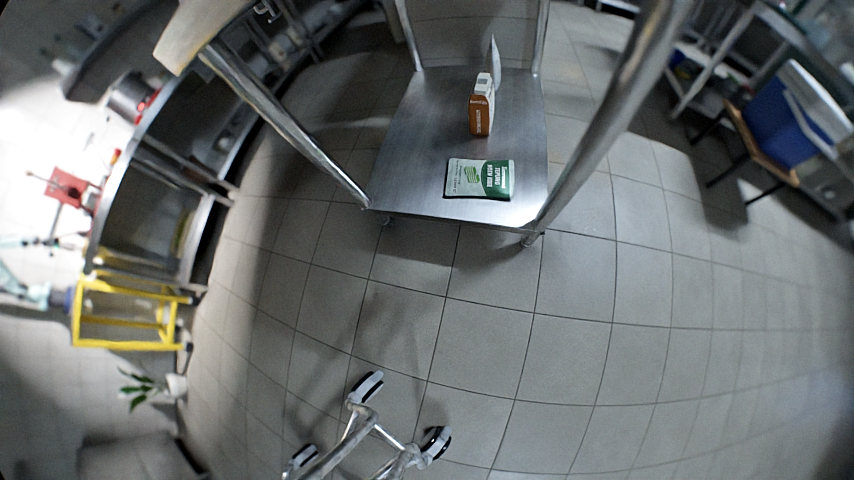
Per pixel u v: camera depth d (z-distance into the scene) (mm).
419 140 676
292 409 695
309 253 880
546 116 842
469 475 515
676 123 689
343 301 787
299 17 1053
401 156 671
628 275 601
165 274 955
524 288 675
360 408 473
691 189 598
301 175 1033
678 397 406
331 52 1513
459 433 576
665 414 403
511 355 624
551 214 416
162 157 811
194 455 675
